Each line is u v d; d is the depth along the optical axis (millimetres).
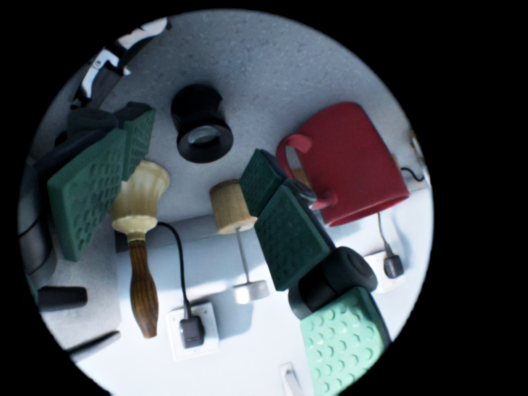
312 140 162
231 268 364
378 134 140
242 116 148
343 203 141
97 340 165
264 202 86
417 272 383
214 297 345
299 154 185
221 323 331
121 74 83
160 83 105
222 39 88
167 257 363
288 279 57
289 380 290
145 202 173
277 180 79
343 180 140
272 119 158
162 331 320
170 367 301
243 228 266
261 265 370
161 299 338
